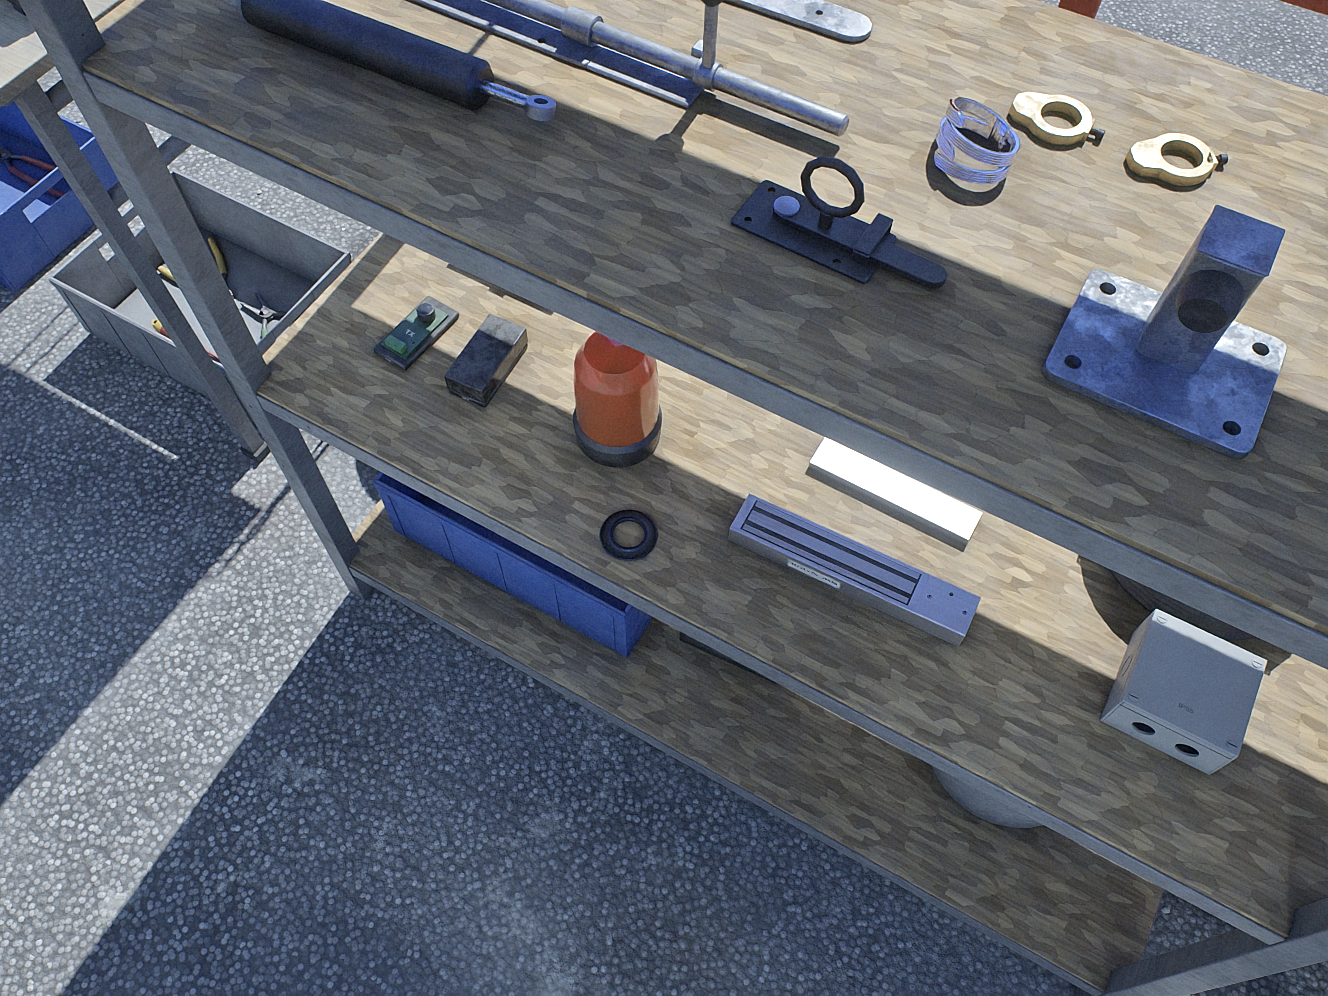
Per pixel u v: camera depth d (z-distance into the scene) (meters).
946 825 1.375
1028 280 0.719
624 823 1.493
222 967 1.396
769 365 0.682
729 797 1.512
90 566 1.692
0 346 1.913
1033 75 0.825
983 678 1.026
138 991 1.381
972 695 1.018
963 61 0.833
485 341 1.189
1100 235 0.741
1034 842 1.365
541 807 1.503
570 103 0.807
